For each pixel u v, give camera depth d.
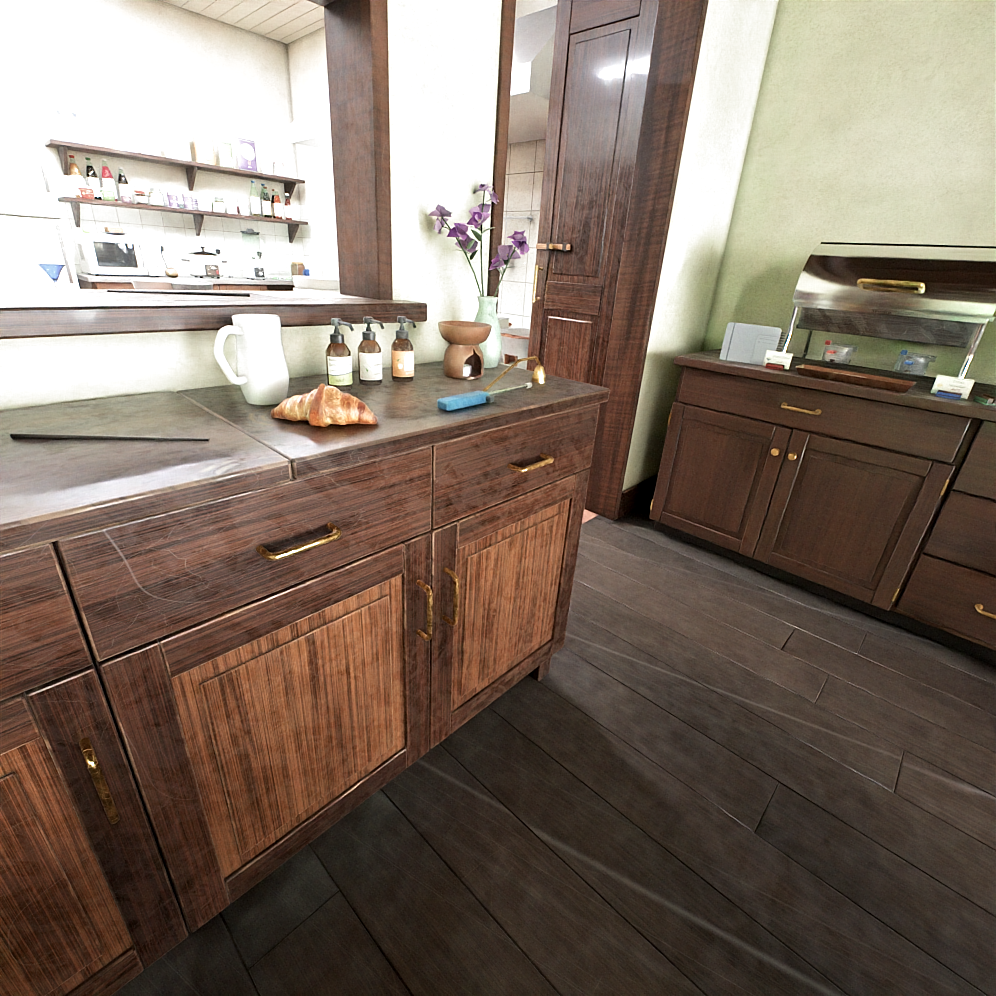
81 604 0.528
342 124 1.085
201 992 0.806
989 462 1.484
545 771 1.205
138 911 0.699
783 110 2.098
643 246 2.001
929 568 1.650
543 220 2.294
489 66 1.175
